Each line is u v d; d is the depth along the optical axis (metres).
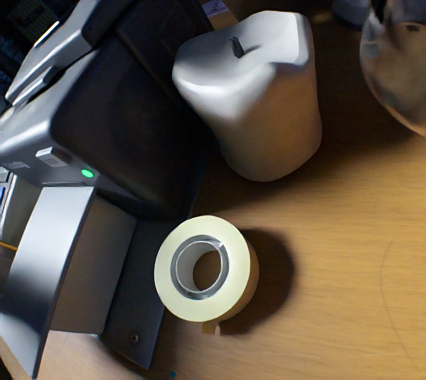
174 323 0.136
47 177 0.151
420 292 0.087
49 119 0.091
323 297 0.107
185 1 0.161
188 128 0.171
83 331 0.137
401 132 0.122
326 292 0.108
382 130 0.129
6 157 0.136
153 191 0.142
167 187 0.153
